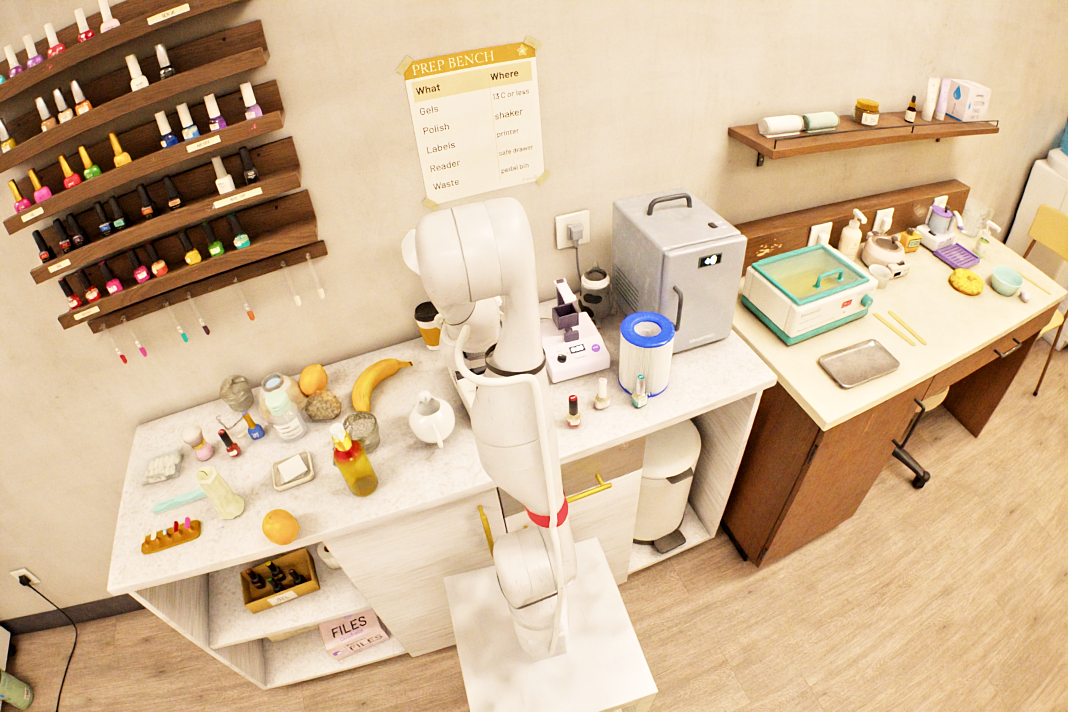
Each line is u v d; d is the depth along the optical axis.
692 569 1.620
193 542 0.909
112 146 0.739
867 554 1.558
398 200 1.078
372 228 1.096
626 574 1.499
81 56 0.606
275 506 0.966
